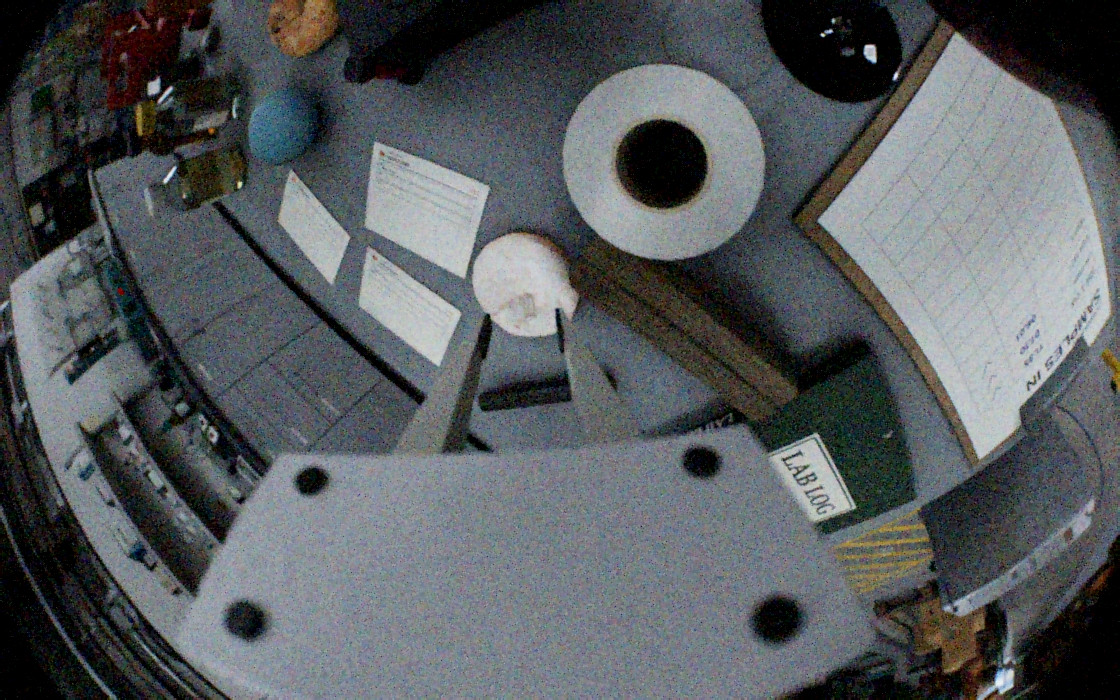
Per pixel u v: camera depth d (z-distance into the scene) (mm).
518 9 134
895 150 105
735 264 181
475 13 126
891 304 146
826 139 125
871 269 143
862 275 149
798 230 156
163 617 711
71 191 1798
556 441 320
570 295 215
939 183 100
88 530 604
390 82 183
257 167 267
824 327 177
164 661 572
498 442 354
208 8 154
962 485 448
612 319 230
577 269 180
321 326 1680
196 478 1278
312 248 298
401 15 113
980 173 81
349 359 1675
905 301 141
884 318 153
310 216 275
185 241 1361
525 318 221
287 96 168
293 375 1444
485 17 134
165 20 110
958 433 156
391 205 238
